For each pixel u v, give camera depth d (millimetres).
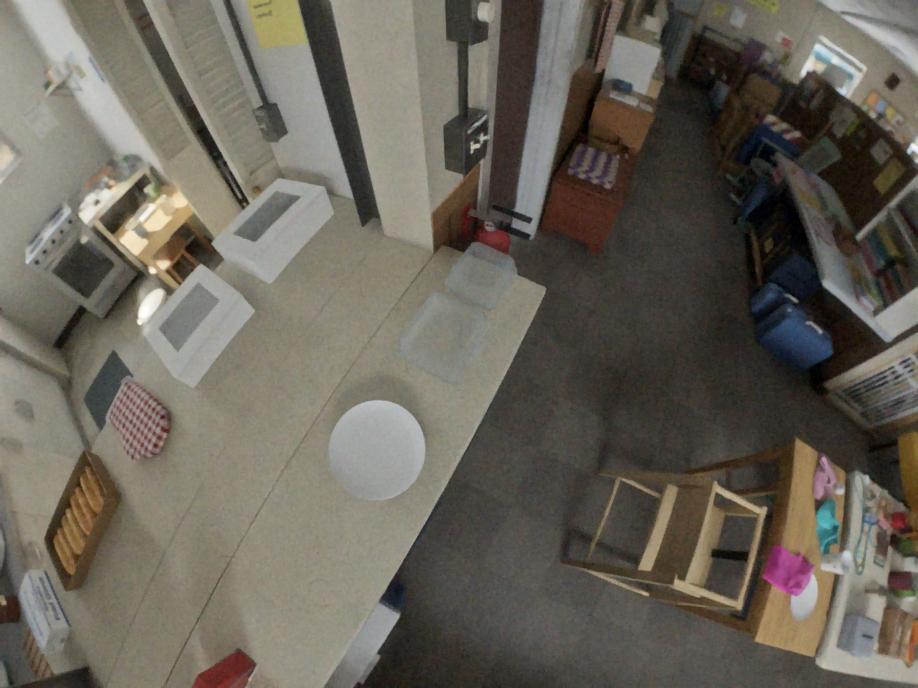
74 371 1769
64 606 370
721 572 1122
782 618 491
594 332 1730
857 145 1096
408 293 713
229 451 570
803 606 485
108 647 351
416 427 563
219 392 626
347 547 496
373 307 700
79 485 506
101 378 1720
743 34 2837
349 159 636
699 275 1910
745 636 939
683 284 1873
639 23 1410
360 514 521
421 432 557
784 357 1560
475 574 1247
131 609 405
